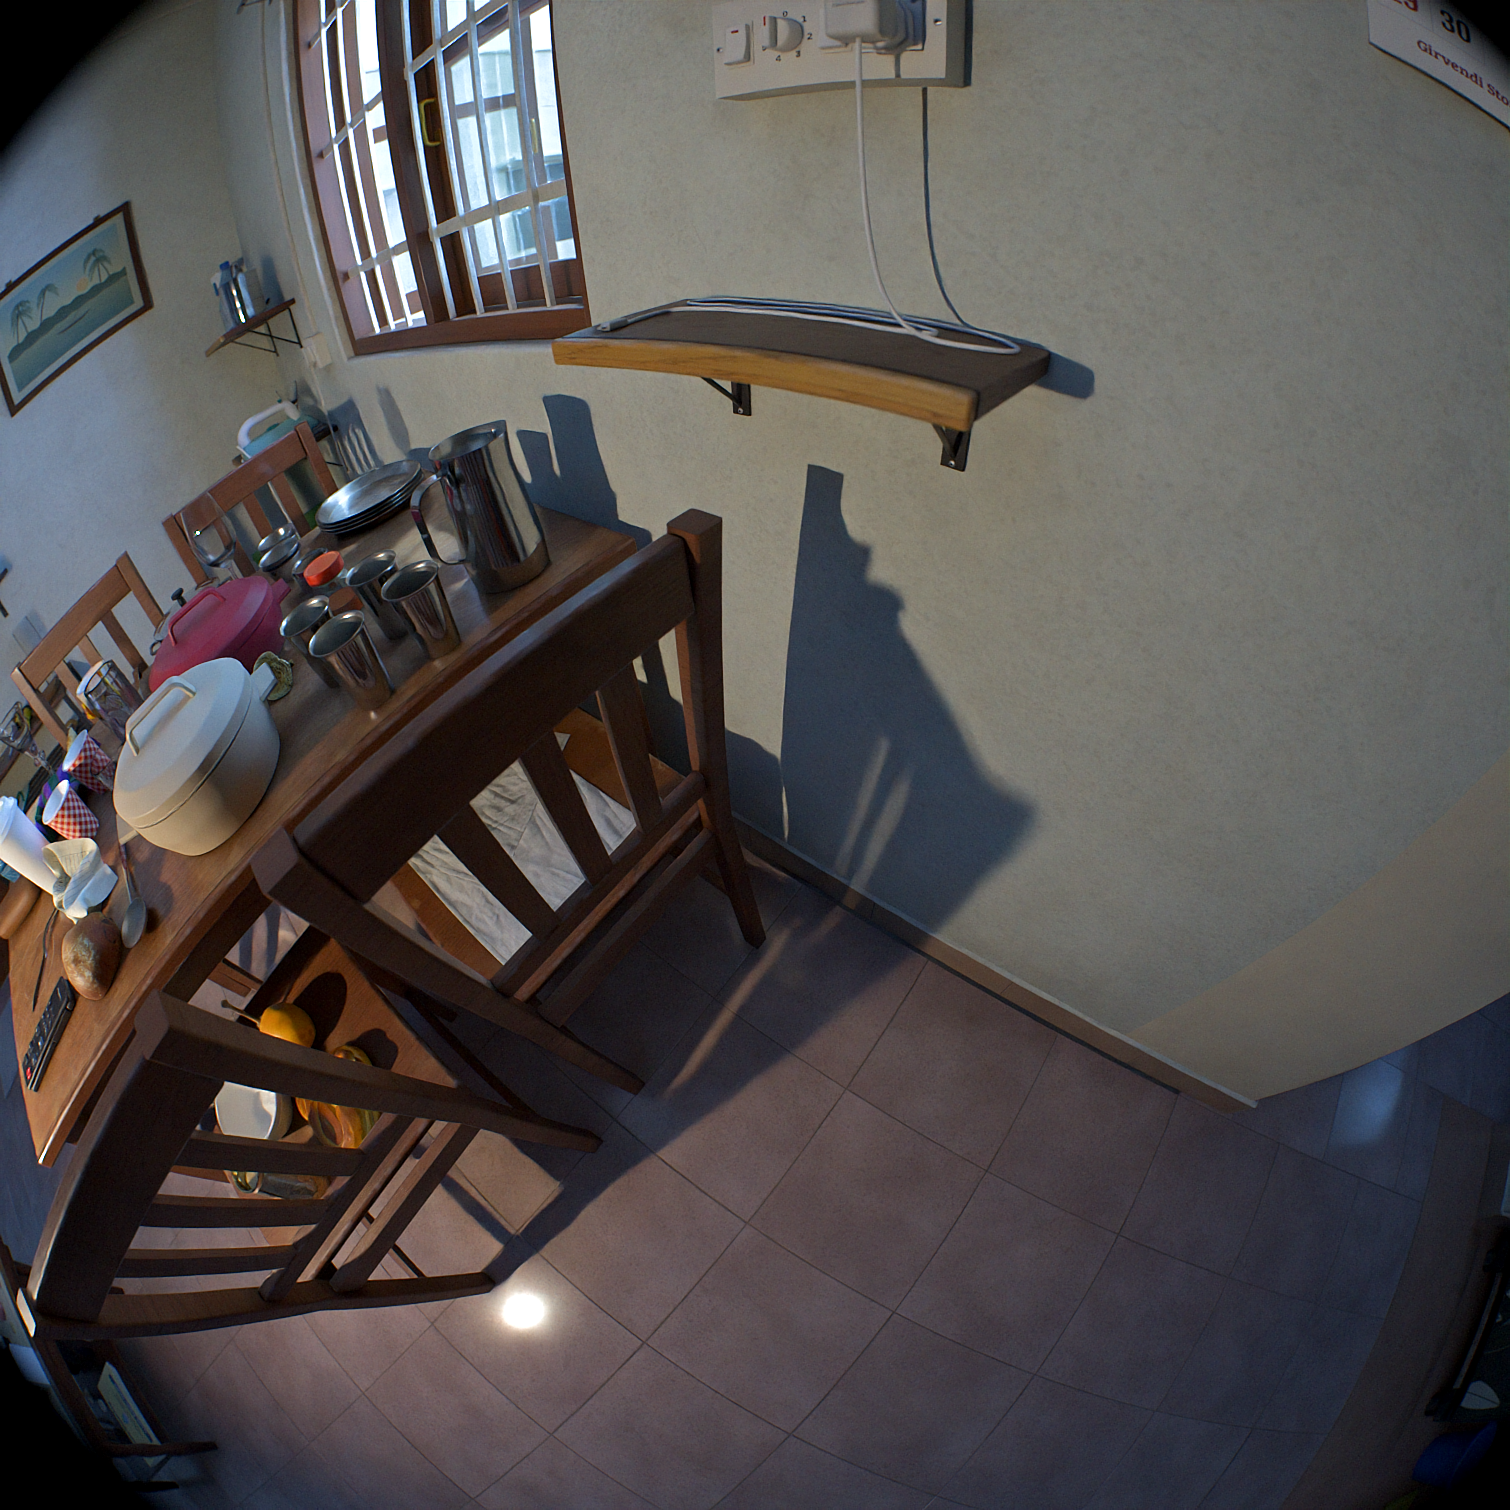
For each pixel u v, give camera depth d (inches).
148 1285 15.82
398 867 13.20
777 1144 35.98
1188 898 23.97
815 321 14.62
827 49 8.37
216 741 15.89
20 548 26.17
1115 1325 24.84
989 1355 24.98
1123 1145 33.84
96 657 26.17
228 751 16.53
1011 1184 33.18
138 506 42.12
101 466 34.12
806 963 44.66
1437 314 5.51
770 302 16.62
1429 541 9.23
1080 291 11.75
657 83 11.72
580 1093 37.93
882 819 35.82
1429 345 6.23
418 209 23.05
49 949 12.61
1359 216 5.40
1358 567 11.35
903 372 11.07
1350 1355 15.35
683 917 47.19
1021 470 16.77
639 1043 40.58
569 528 30.34
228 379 45.72
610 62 11.31
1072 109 7.87
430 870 30.11
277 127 17.71
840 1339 26.73
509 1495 15.26
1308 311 8.17
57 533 31.35
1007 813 28.37
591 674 16.56
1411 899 15.13
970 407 10.41
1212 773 19.22
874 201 12.74
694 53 10.37
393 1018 24.58
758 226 15.10
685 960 44.87
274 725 20.37
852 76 8.93
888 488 20.28
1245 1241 26.65
